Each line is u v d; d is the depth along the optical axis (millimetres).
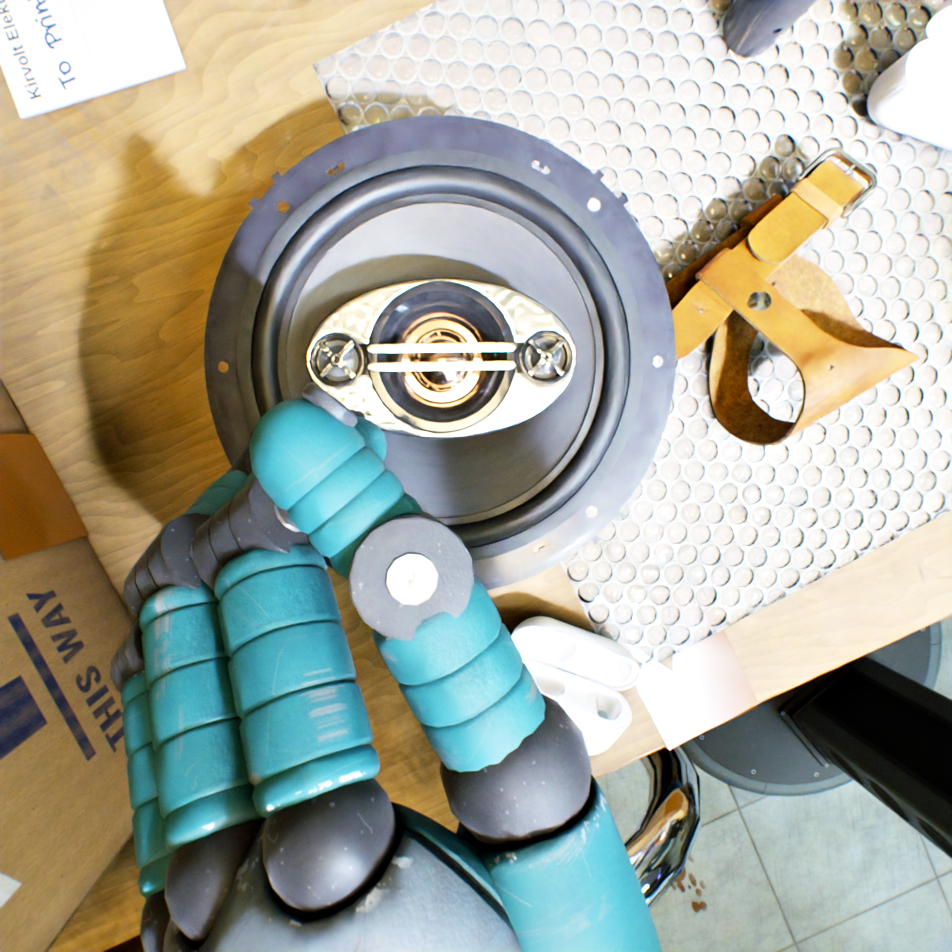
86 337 261
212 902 81
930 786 665
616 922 82
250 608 87
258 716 82
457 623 83
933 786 663
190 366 264
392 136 206
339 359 194
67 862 184
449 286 190
